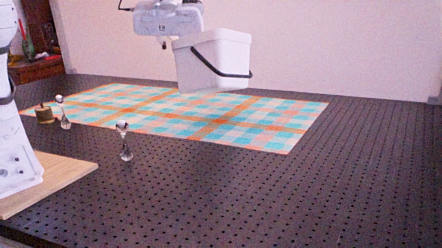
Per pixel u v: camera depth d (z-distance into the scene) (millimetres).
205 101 1441
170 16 971
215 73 987
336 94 1477
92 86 1729
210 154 979
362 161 915
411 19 1244
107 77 1903
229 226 680
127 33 1756
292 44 1453
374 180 825
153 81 1789
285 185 815
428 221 677
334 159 930
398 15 1254
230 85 1038
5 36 657
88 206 758
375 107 1313
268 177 852
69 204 767
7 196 778
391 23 1274
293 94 1502
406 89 1358
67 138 1117
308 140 1051
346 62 1401
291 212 717
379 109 1291
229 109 1337
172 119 1251
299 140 1049
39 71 2592
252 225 681
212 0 1501
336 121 1189
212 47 975
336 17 1338
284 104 1374
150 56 1765
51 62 2647
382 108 1300
